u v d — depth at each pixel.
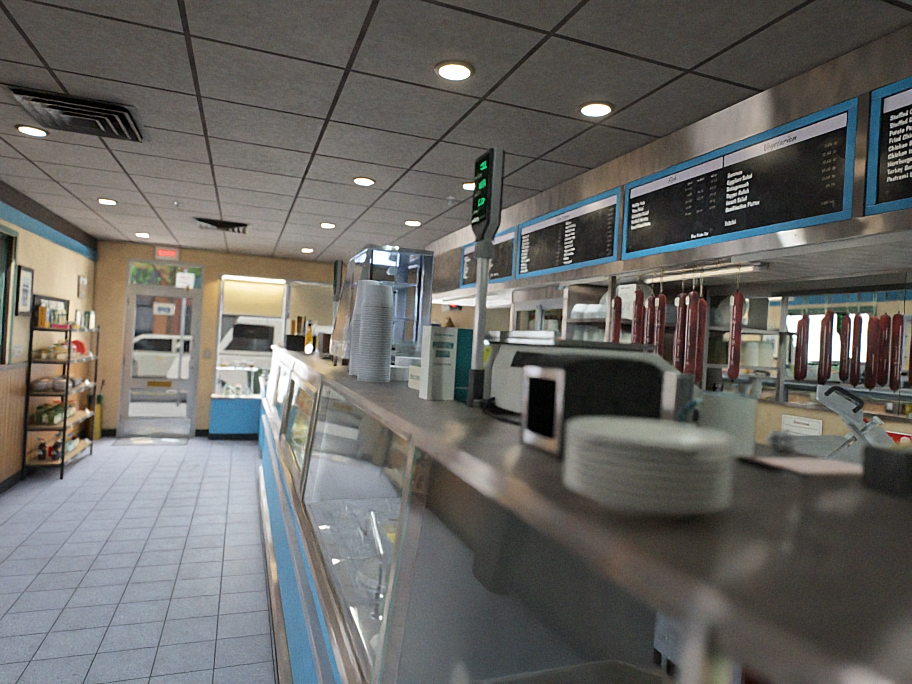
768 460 0.873
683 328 2.778
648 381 0.846
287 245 7.357
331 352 2.847
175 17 2.058
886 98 1.907
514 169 3.612
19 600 3.227
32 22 2.152
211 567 3.820
